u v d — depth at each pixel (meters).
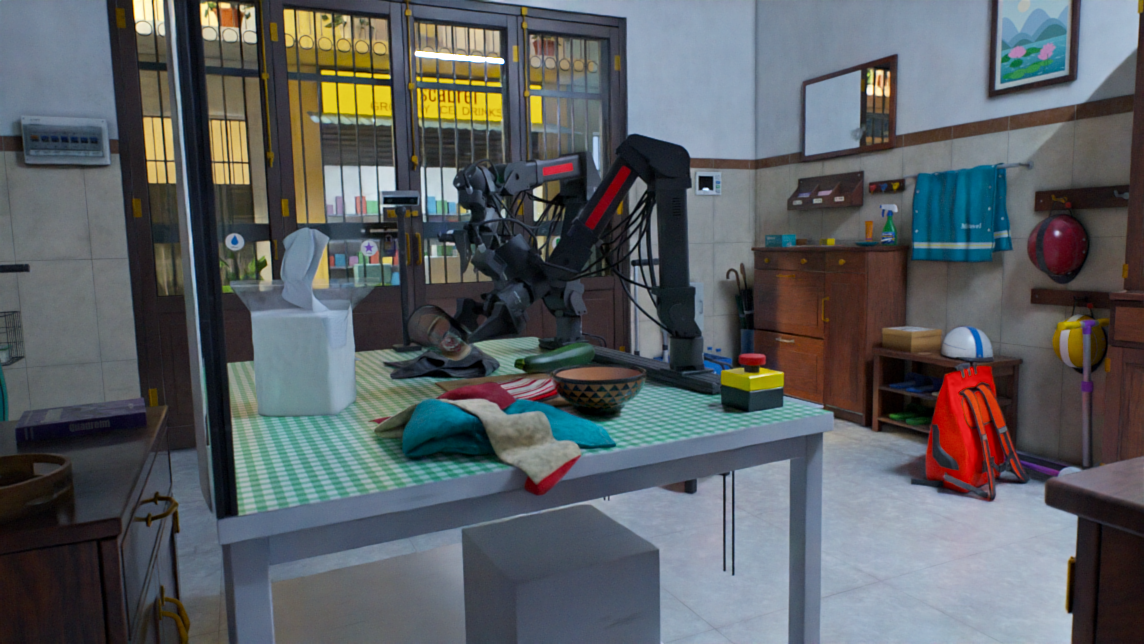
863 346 3.921
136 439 1.299
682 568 2.313
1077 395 3.230
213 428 0.704
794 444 1.069
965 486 2.875
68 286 3.501
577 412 1.125
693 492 2.986
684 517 2.737
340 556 2.461
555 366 1.456
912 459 3.379
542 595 1.095
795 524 1.112
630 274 4.770
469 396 1.042
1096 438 3.169
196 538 2.643
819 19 4.474
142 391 3.701
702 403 1.167
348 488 0.795
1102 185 3.081
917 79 3.871
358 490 0.788
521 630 1.083
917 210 3.793
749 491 3.002
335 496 0.771
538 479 0.838
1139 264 2.638
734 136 5.015
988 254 3.447
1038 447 3.405
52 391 3.511
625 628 1.169
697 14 4.810
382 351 1.826
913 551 2.399
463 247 1.460
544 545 1.209
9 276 3.402
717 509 2.810
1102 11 3.040
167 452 1.552
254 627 0.746
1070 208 3.187
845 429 3.929
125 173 3.588
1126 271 2.677
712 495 2.965
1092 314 3.121
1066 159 3.207
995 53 3.456
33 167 3.403
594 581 1.135
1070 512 0.667
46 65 3.392
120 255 3.578
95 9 3.451
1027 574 2.220
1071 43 3.142
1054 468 2.997
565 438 0.928
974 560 2.323
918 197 3.780
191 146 0.676
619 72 4.650
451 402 0.955
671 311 1.284
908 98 3.930
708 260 5.012
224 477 0.716
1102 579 0.659
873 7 4.100
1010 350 3.498
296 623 1.576
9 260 3.396
